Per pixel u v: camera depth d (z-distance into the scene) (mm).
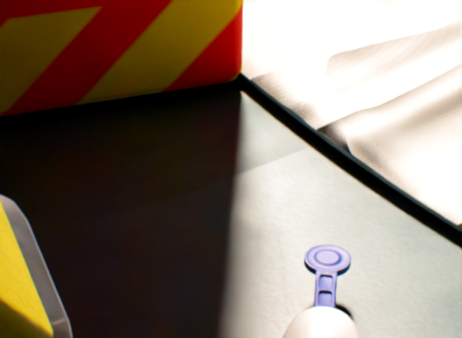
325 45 372
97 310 273
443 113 341
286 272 285
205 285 281
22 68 329
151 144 331
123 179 317
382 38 376
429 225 303
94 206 306
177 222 301
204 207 307
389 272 286
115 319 270
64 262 287
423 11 393
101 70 337
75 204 307
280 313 273
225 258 289
